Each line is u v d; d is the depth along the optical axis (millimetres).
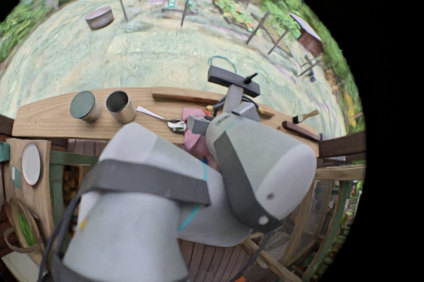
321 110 2337
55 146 1067
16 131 484
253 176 93
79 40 2466
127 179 83
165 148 116
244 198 93
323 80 2625
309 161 58
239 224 115
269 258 338
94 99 401
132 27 2417
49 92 2322
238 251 1137
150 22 2545
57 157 522
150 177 88
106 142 1282
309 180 64
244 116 186
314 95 2372
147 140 111
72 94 498
